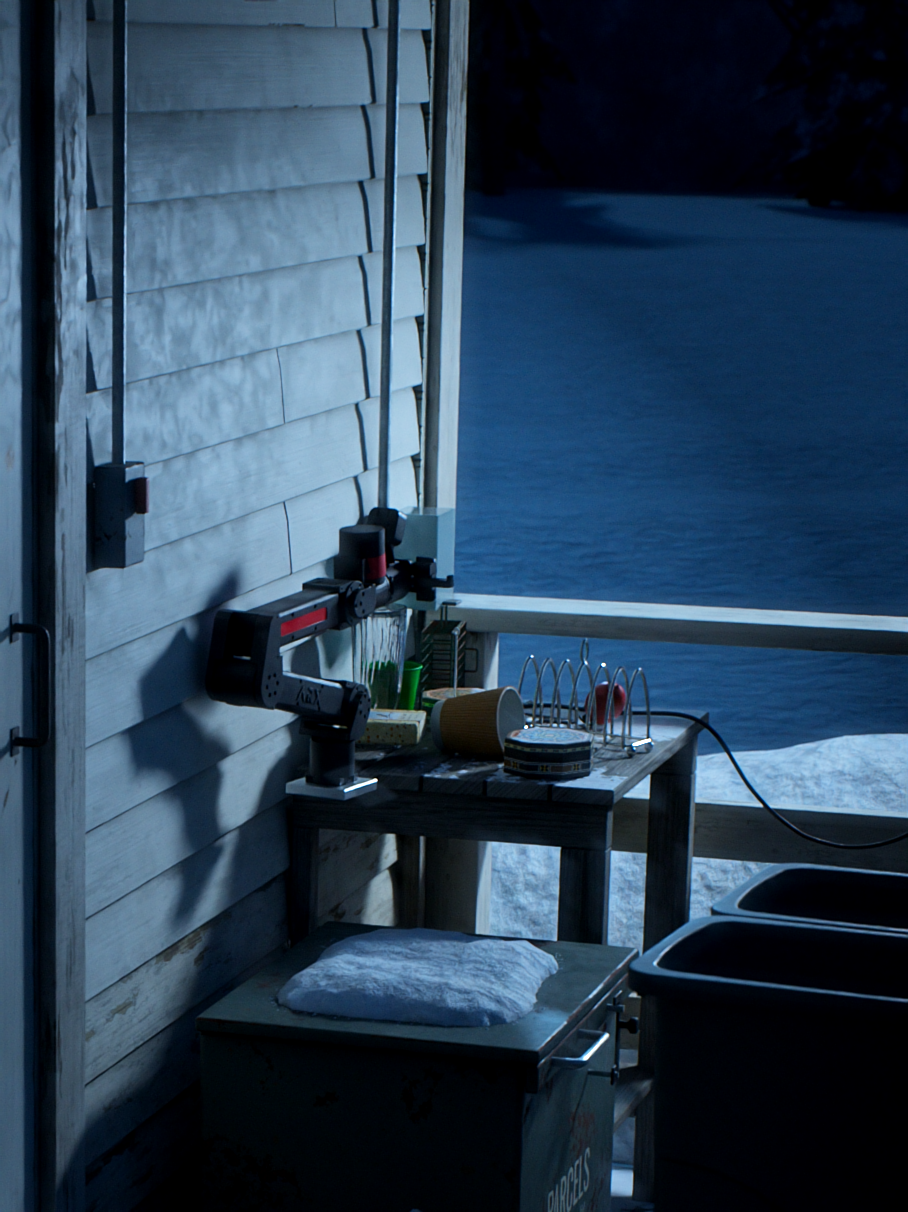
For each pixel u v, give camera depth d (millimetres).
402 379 5411
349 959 4633
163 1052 4684
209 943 4820
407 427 5475
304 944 4852
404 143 5313
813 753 6011
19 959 4151
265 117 4726
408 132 5332
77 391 4096
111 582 4344
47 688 4038
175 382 4497
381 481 5284
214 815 4777
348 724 4826
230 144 4589
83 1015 4308
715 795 6005
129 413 4340
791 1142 3493
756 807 5532
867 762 5937
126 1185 4588
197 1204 4867
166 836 4607
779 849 5534
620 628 5489
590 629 5507
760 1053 3486
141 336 4349
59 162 3979
